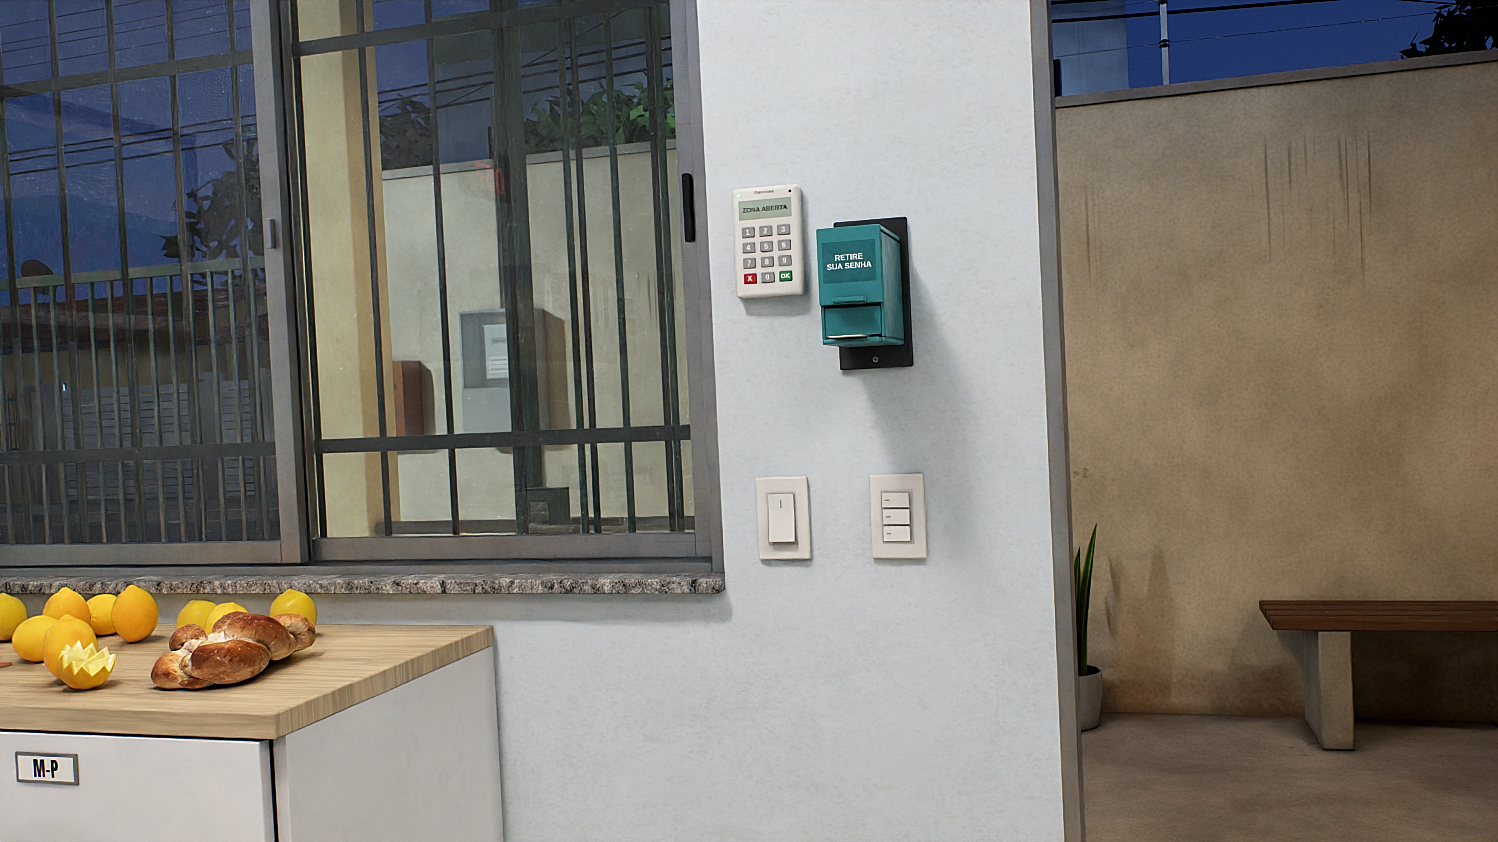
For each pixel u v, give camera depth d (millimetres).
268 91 1972
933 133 1633
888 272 1546
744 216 1684
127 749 1406
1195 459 4581
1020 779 1633
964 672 1649
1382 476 4408
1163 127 4569
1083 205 4658
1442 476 4355
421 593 1840
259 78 1975
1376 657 4436
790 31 1682
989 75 1610
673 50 1812
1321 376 4451
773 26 1688
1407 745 4113
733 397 1724
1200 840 3365
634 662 1780
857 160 1663
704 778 1757
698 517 1829
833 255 1516
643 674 1777
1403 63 4326
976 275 1625
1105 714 4666
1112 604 4683
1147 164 4589
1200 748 4188
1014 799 1637
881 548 1665
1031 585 1620
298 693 1438
